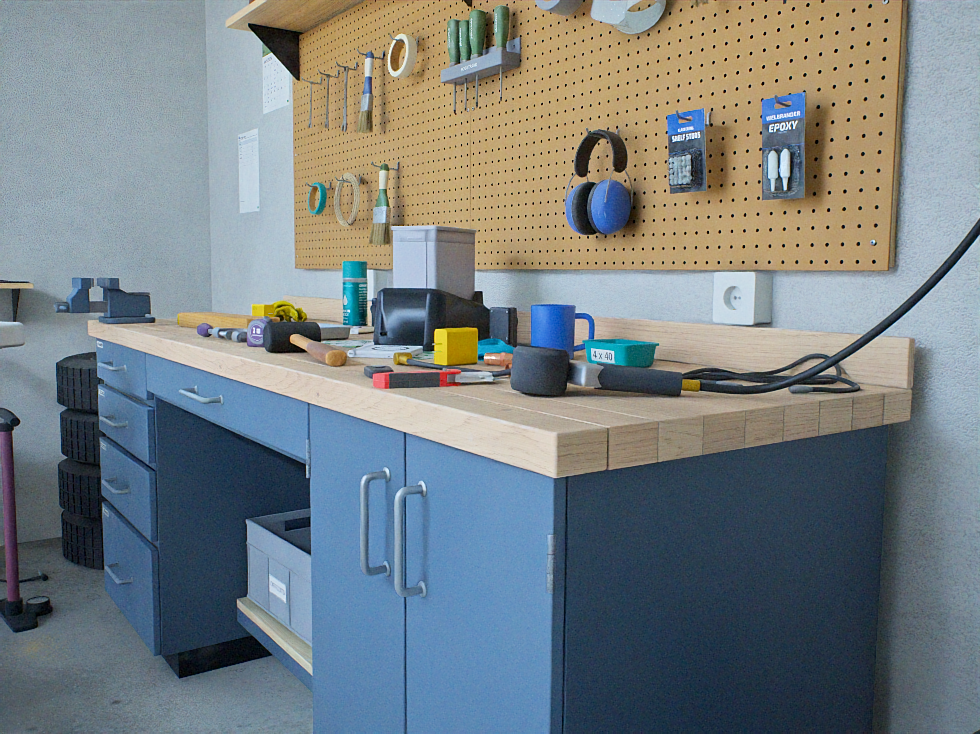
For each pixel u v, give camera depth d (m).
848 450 1.165
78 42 3.369
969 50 1.152
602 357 1.457
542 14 1.823
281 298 3.114
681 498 0.986
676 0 1.525
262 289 3.260
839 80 1.280
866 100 1.247
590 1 1.702
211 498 2.290
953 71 1.170
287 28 2.781
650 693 0.984
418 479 1.098
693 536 1.003
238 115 3.374
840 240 1.291
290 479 2.411
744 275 1.409
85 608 2.751
